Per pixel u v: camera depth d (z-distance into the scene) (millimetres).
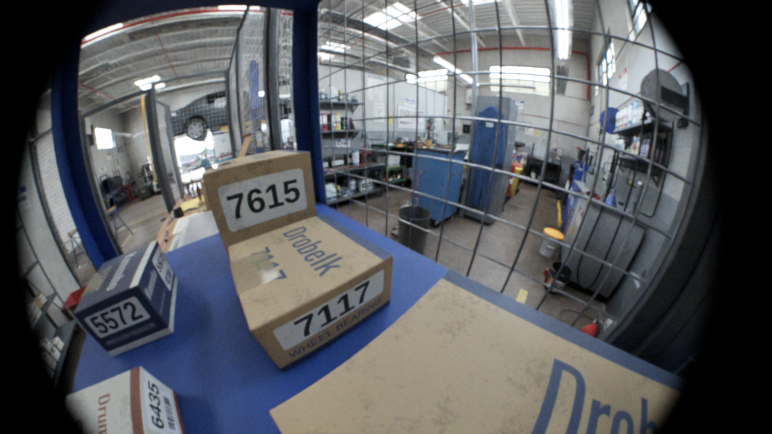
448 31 4643
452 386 65
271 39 436
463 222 2720
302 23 234
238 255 137
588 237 1121
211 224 525
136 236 2356
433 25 4422
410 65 6015
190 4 95
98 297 58
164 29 1054
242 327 135
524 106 4665
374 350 85
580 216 1305
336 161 3209
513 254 1957
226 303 155
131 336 78
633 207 782
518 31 2968
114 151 4234
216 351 109
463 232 2456
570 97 3355
